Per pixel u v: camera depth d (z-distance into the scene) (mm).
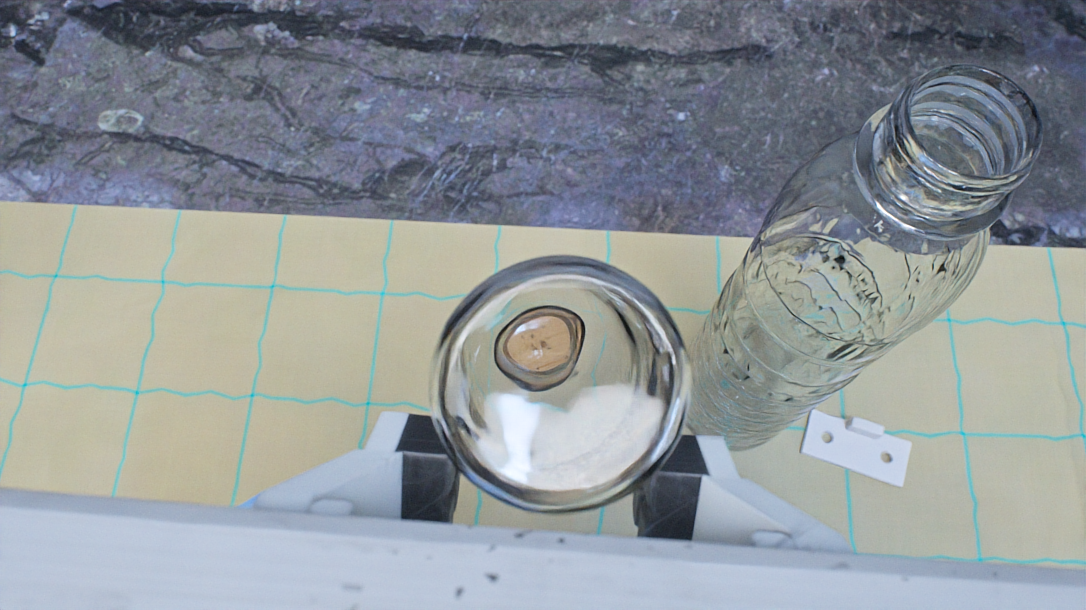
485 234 411
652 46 451
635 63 447
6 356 390
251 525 92
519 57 449
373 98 440
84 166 427
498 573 88
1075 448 371
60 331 394
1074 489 365
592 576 88
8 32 458
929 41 452
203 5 463
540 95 440
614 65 447
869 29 455
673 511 132
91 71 448
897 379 383
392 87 443
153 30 457
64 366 388
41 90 444
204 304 399
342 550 89
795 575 91
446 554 90
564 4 462
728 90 441
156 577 83
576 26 456
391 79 445
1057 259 404
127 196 421
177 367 387
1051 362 386
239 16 460
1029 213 414
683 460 134
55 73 448
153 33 457
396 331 393
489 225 413
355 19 459
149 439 375
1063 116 435
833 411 378
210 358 389
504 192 420
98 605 78
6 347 391
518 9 461
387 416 141
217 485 368
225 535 90
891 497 364
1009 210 415
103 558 85
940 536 358
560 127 433
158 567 84
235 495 366
